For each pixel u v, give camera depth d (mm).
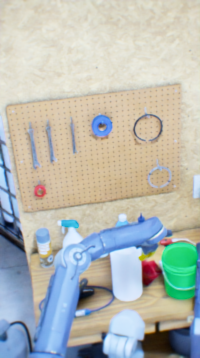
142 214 2778
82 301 2492
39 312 2453
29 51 2234
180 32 2292
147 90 2387
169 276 2407
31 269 2690
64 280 1759
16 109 2338
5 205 4034
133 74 2360
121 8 2199
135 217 2781
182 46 2327
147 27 2258
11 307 3650
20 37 2198
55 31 2207
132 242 1939
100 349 2762
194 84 2432
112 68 2330
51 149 2424
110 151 2523
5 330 2601
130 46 2291
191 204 2793
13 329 2702
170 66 2367
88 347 2781
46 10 2157
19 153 2455
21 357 2627
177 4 2226
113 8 2194
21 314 3593
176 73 2389
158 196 2733
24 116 2362
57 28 2202
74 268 1786
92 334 2414
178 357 2995
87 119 2417
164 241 2752
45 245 2617
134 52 2308
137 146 2532
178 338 2925
